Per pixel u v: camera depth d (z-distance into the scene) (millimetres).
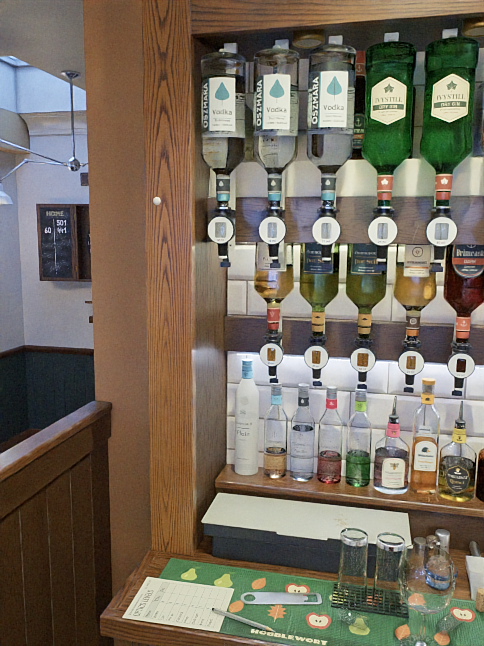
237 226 1449
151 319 1400
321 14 1213
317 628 1202
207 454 1565
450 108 1182
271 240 1337
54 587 1621
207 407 1545
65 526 1665
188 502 1450
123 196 1773
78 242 4533
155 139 1332
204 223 1448
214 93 1289
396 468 1538
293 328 1622
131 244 1790
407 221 1353
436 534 1473
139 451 1890
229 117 1296
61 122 4451
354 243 1390
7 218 4565
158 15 1289
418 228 1349
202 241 1439
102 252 1817
